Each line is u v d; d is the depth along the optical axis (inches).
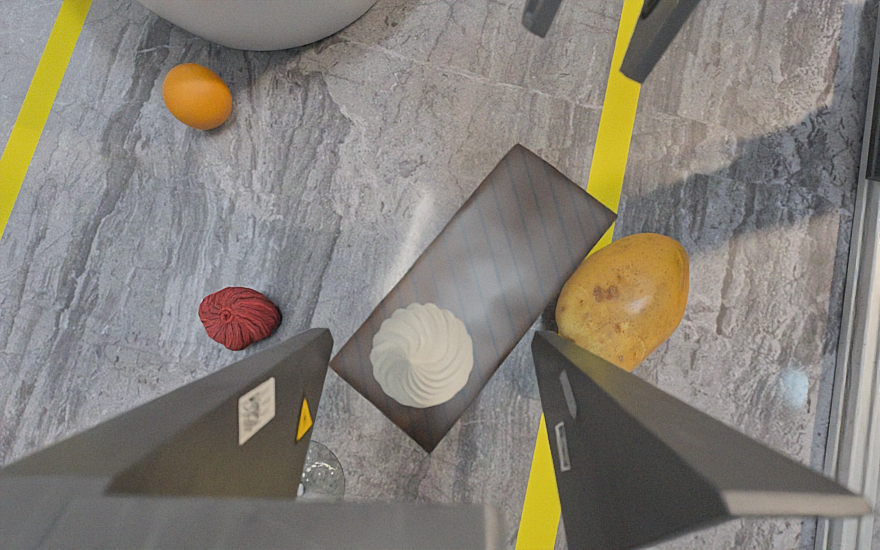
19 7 14.38
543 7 3.53
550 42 13.42
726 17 13.30
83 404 12.40
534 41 13.45
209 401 2.91
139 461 2.11
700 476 2.03
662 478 2.37
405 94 13.37
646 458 2.55
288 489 4.20
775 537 11.17
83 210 13.25
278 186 13.11
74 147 13.57
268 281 12.70
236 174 13.22
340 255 12.72
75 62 14.00
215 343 12.50
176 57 13.88
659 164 12.72
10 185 13.46
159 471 2.26
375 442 11.92
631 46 3.99
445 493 11.66
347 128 13.29
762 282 12.11
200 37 13.20
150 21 14.11
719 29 13.25
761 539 11.18
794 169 12.54
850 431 10.84
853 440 10.72
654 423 2.62
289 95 13.53
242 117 13.48
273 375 3.79
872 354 10.96
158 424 2.53
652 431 2.50
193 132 13.48
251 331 11.15
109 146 13.53
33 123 13.74
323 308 12.51
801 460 11.41
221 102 12.32
